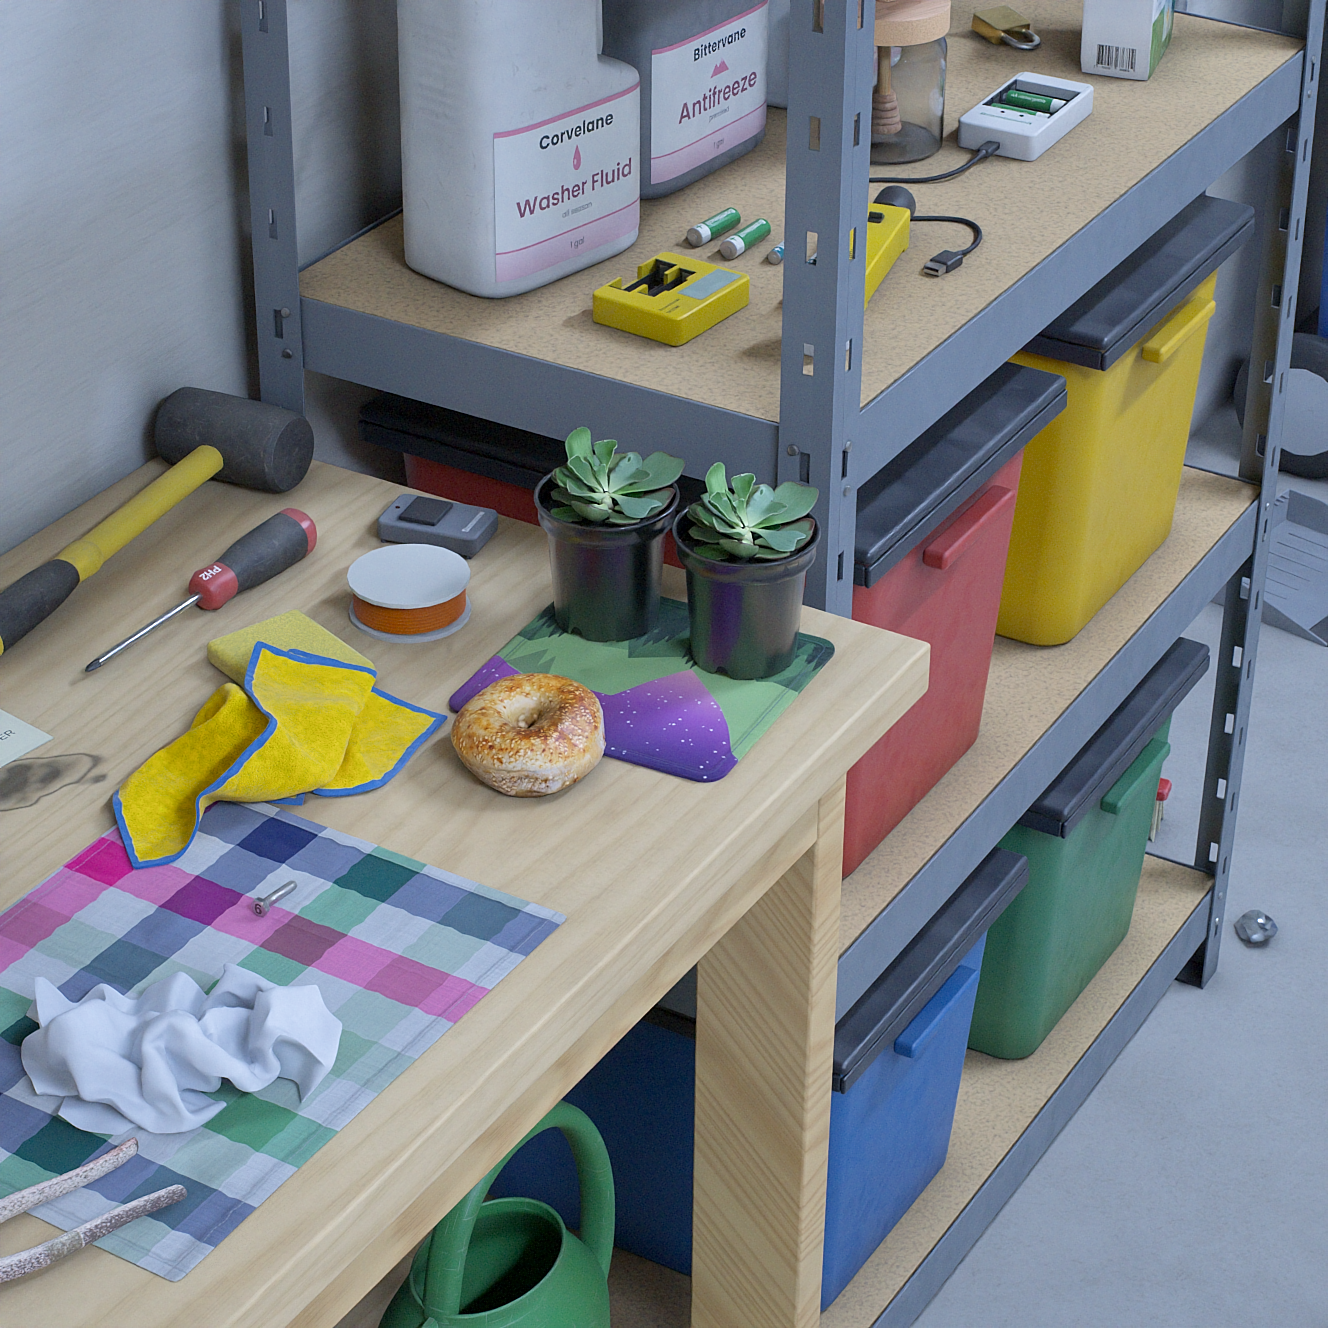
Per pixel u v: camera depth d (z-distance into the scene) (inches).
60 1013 62.36
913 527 85.01
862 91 73.27
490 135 81.78
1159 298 97.56
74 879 67.65
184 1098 61.02
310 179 87.97
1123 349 95.82
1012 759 96.81
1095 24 99.27
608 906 67.04
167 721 73.31
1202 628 147.21
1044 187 91.76
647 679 74.88
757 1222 85.33
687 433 79.61
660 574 76.29
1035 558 100.66
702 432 79.34
